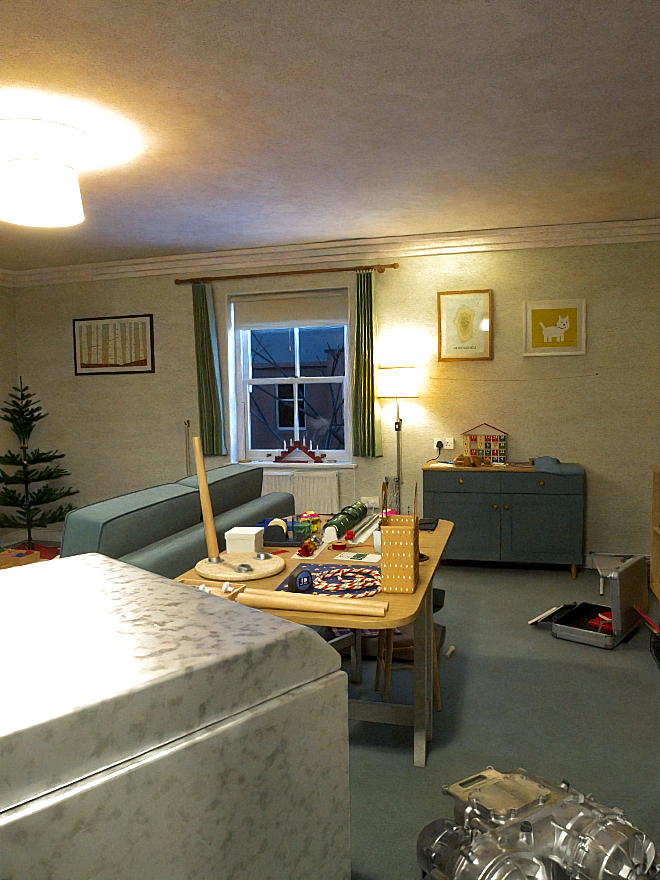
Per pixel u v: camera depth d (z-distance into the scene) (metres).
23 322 6.007
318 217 4.363
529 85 2.458
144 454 5.773
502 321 4.875
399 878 1.763
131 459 5.812
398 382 4.776
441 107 2.658
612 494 4.764
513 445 4.927
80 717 0.756
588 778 2.203
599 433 4.755
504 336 4.880
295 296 5.345
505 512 4.584
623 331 4.654
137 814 0.797
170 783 0.829
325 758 1.030
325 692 1.024
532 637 3.510
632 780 2.178
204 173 3.423
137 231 4.611
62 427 5.981
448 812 2.049
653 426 4.652
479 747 2.430
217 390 5.425
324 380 5.456
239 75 2.351
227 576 2.070
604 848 1.497
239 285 5.407
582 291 4.707
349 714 2.470
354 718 2.466
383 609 1.723
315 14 1.964
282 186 3.679
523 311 4.805
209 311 5.348
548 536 4.526
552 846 1.582
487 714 2.682
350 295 5.166
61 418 5.976
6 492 5.598
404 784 2.209
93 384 5.856
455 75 2.377
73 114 2.632
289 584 1.948
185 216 4.256
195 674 0.868
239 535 2.426
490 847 1.524
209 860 0.877
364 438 5.162
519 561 4.585
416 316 5.042
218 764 0.882
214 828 0.882
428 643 2.450
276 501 3.301
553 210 4.252
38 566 1.392
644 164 3.350
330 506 5.265
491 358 4.895
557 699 2.791
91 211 4.066
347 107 2.648
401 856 1.852
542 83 2.441
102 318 5.750
